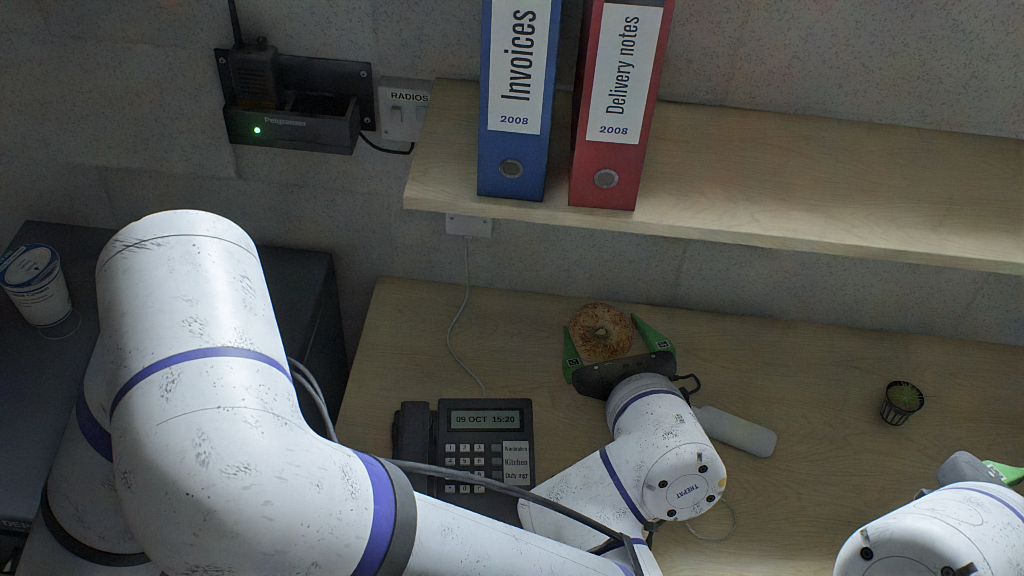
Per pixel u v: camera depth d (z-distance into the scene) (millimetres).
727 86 1150
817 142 1125
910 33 1068
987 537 563
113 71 1236
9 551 1145
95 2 1158
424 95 1174
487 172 1002
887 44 1082
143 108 1278
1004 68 1087
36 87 1271
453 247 1416
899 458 1277
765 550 1174
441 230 1392
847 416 1323
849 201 1052
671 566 1153
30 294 1219
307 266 1383
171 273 611
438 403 1246
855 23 1067
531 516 1039
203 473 517
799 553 1172
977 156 1121
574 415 1304
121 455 543
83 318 1295
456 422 1229
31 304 1234
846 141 1129
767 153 1105
